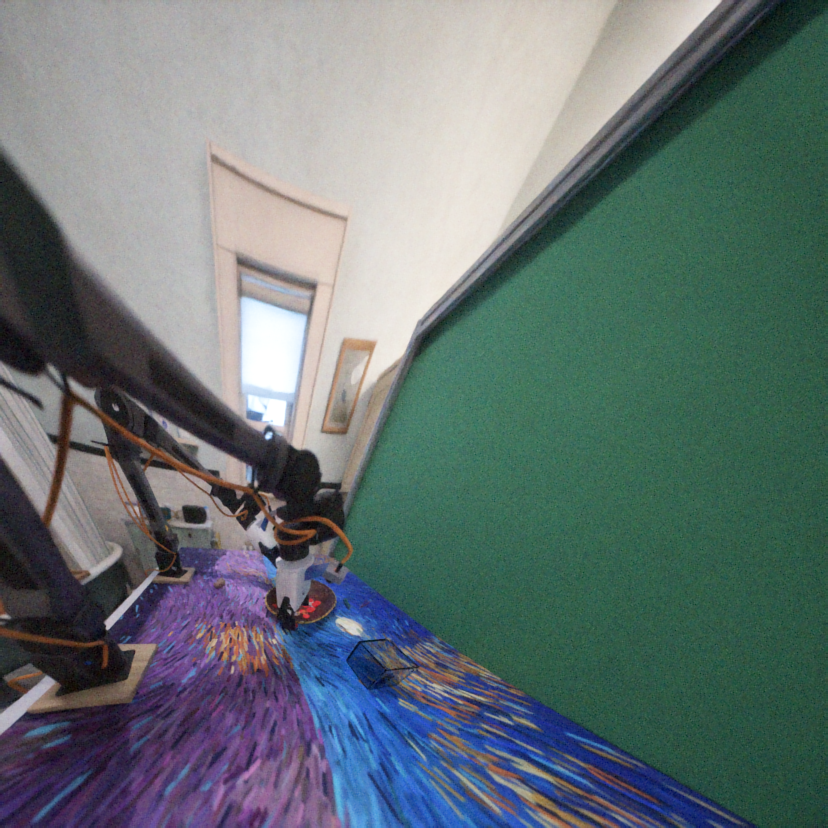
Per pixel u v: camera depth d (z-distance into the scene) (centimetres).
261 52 99.0
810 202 33.7
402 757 29.4
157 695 33.5
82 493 156.0
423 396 65.2
